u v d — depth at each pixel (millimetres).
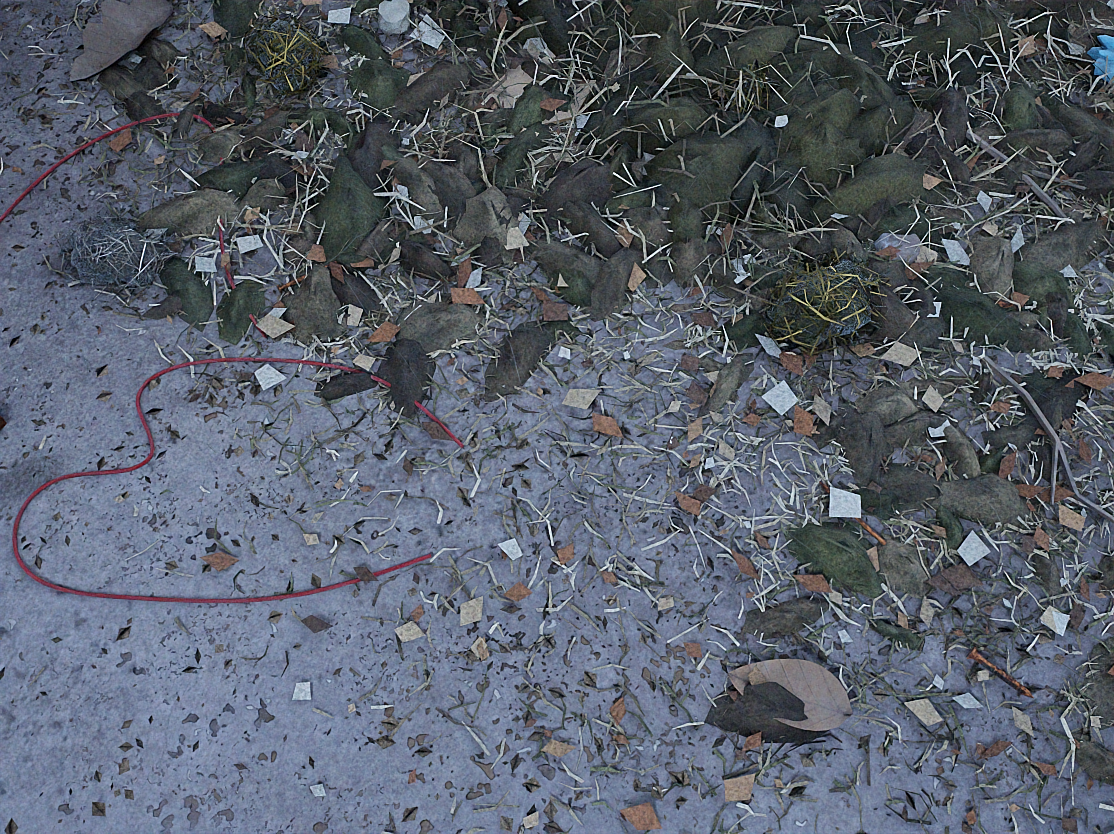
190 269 771
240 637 654
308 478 700
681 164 775
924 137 813
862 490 692
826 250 765
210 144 813
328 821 608
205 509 691
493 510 690
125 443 712
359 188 780
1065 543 677
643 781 617
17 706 637
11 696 639
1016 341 738
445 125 819
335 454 708
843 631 651
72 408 724
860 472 697
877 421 707
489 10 875
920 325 739
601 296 749
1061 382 723
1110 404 722
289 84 823
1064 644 651
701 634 654
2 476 702
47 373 735
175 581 670
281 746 626
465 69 847
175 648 652
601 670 645
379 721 632
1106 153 806
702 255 763
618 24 837
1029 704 636
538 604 663
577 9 870
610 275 750
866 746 625
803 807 610
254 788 616
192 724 632
